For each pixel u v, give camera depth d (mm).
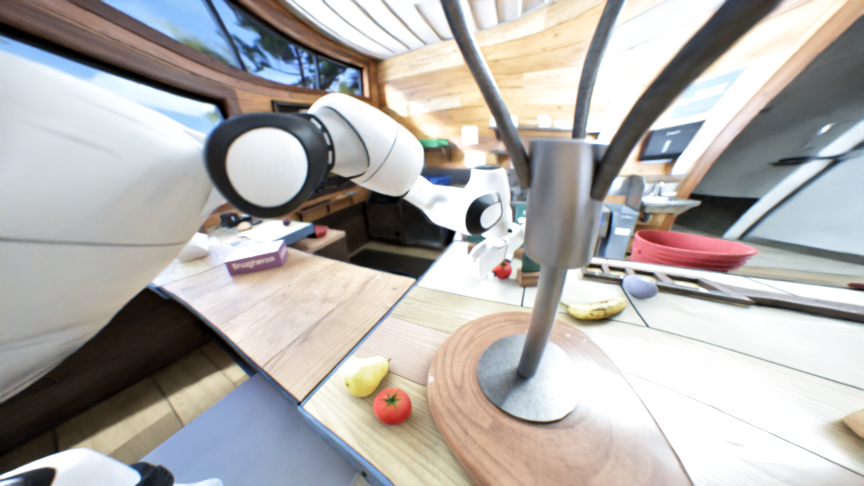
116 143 145
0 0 1177
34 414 1302
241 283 696
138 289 192
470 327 441
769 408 303
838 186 2479
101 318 196
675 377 320
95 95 149
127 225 157
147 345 1451
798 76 2946
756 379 331
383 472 236
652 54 1942
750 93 1873
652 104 119
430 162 3517
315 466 323
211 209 197
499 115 197
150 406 1309
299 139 170
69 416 1359
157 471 269
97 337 1333
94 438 1244
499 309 531
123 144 147
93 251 155
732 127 1937
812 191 2570
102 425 1289
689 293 481
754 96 1868
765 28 1791
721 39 104
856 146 2483
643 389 302
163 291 703
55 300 160
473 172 491
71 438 1276
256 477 326
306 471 320
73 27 1250
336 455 332
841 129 2489
